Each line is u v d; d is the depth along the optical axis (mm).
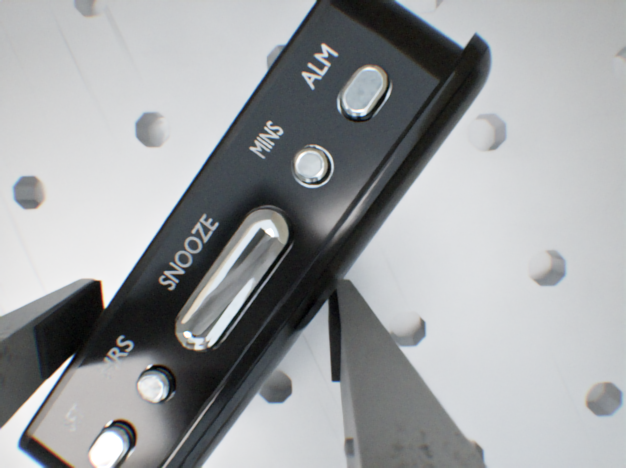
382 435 66
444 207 164
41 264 175
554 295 164
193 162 168
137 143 169
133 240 172
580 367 165
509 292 165
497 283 165
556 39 157
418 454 62
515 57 159
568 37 157
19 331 102
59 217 173
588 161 160
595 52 157
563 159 160
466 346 167
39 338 107
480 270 165
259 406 174
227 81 166
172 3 165
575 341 164
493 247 164
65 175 172
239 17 164
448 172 163
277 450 175
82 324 126
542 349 165
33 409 180
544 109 159
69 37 168
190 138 168
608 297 162
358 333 100
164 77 167
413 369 85
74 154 171
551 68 158
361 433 67
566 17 157
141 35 166
